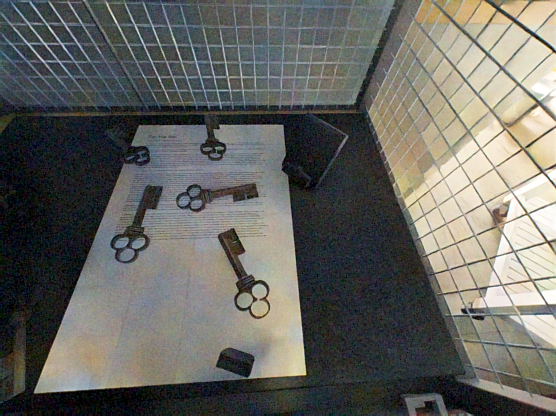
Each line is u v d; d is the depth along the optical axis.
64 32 0.359
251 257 0.298
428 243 1.109
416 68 0.495
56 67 0.406
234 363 0.194
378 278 0.290
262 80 0.451
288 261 0.297
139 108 0.459
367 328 0.260
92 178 0.354
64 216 0.319
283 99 0.492
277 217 0.330
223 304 0.268
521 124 1.609
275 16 0.357
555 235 0.940
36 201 0.330
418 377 0.239
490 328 0.924
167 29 0.364
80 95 0.457
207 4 0.315
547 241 0.173
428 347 0.253
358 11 0.357
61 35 0.363
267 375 0.234
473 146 1.475
